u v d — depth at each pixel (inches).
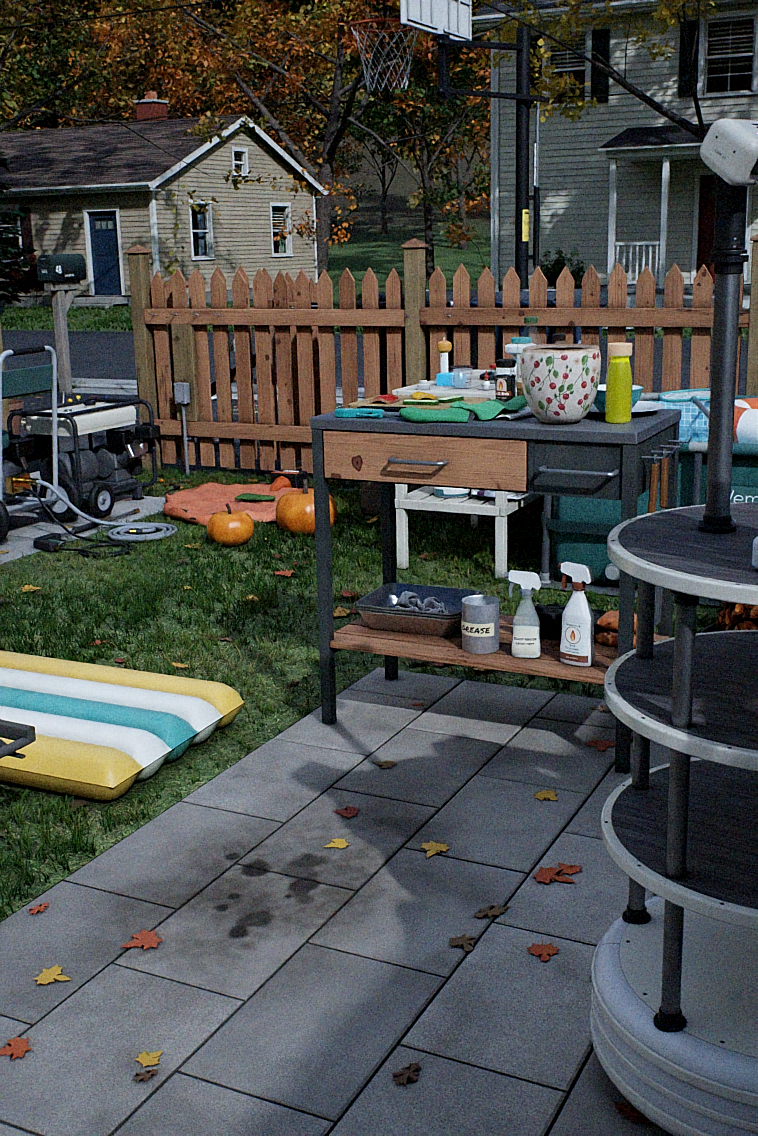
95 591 200.39
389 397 139.61
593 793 123.41
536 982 92.17
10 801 124.78
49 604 190.69
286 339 279.93
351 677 158.08
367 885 106.68
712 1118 71.11
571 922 100.16
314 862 110.67
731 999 76.00
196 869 110.02
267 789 125.84
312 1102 79.87
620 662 79.84
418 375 266.02
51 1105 80.13
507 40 932.83
